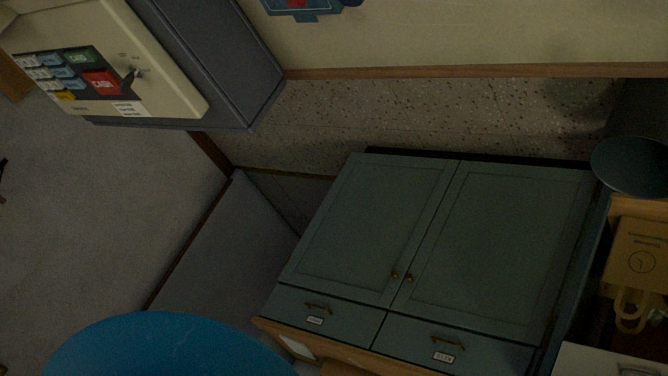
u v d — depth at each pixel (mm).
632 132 1561
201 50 782
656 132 1542
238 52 827
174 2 744
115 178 3040
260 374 65
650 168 1752
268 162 3361
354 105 2572
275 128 3031
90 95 934
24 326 2757
